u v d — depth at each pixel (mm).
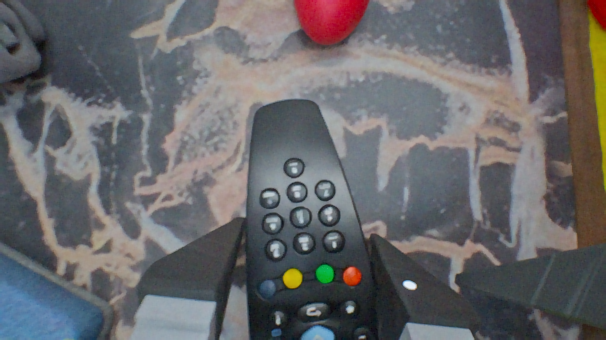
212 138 182
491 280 106
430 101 183
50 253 175
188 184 179
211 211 177
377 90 185
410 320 110
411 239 173
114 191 179
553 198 175
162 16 193
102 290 172
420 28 190
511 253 171
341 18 157
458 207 175
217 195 178
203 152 181
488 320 167
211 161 181
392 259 142
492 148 179
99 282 173
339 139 181
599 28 186
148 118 185
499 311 167
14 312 142
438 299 118
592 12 185
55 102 187
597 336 164
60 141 184
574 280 89
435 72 186
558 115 181
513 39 188
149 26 192
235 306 170
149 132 183
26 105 187
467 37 188
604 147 177
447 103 183
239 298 170
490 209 175
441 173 178
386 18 191
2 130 185
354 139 181
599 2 176
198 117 184
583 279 87
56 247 175
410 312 109
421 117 182
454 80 185
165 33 192
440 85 185
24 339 140
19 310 142
